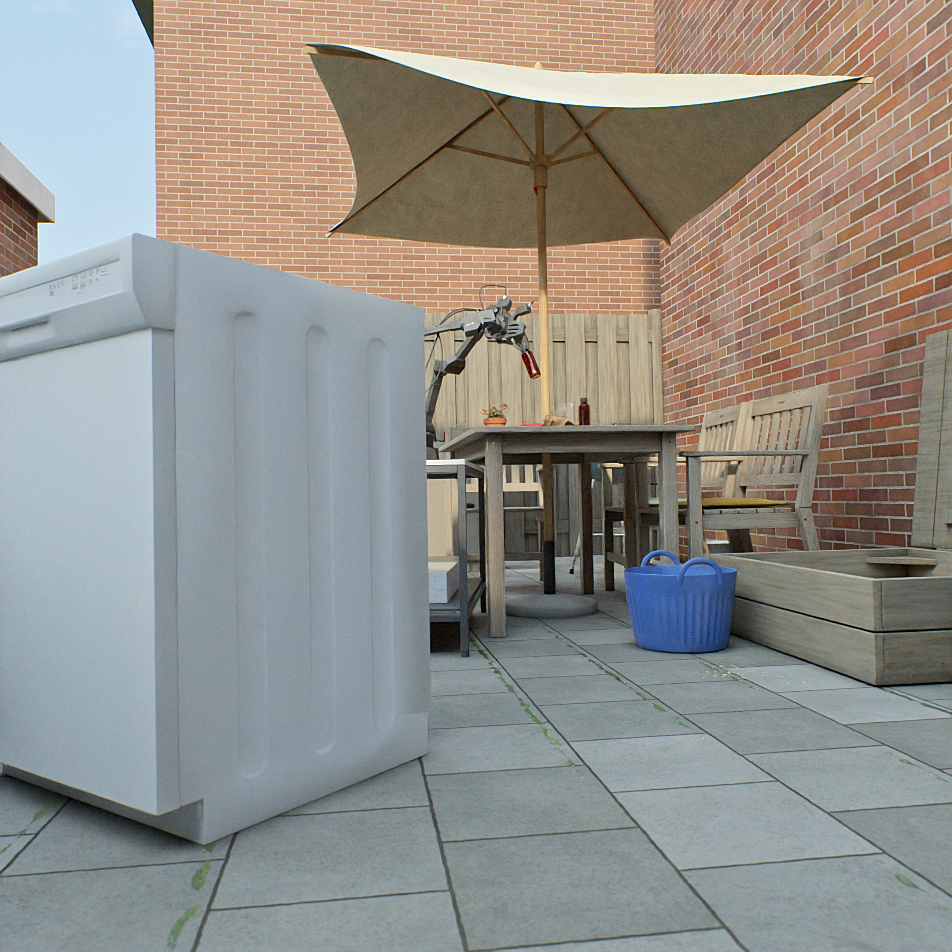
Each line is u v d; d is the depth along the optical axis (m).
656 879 1.102
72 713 1.305
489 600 2.998
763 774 1.500
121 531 1.233
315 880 1.118
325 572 1.455
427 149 3.782
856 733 1.739
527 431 2.973
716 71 5.229
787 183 4.397
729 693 2.102
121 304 1.194
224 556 1.283
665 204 4.245
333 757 1.452
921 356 3.379
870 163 3.691
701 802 1.371
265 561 1.347
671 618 2.625
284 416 1.387
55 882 1.127
